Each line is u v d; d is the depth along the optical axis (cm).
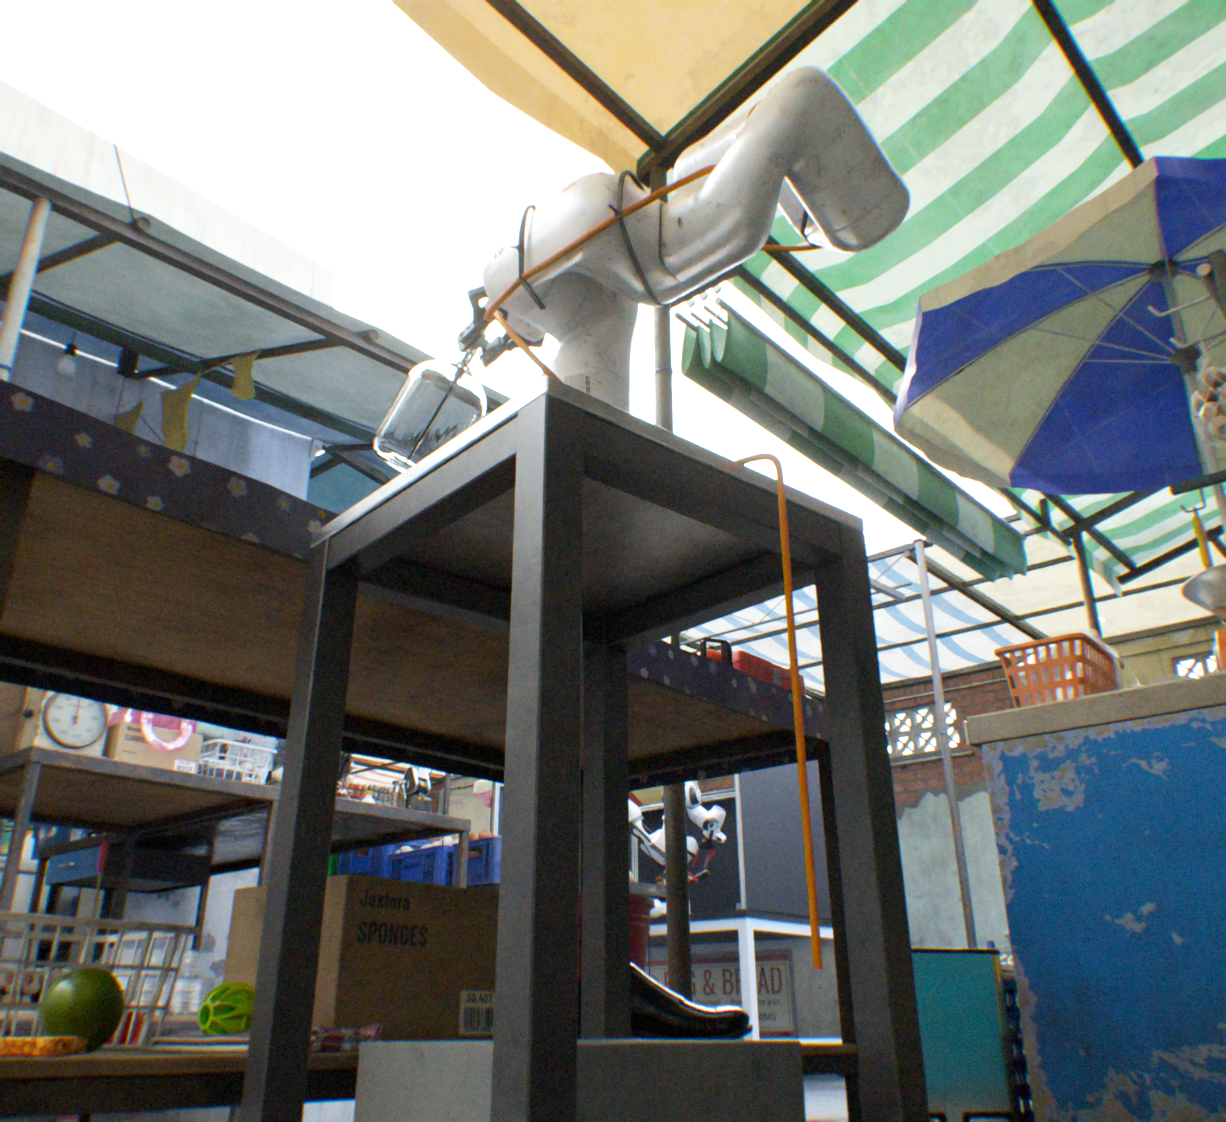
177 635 145.9
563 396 82.8
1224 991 166.3
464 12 260.8
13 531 91.6
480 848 446.1
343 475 634.4
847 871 92.3
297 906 92.9
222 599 133.8
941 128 311.8
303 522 111.7
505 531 104.8
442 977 146.3
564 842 70.0
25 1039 86.4
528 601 76.2
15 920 110.6
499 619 117.2
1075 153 331.5
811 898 78.2
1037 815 192.5
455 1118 77.4
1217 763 176.4
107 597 133.1
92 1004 99.2
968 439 368.6
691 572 114.4
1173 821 178.1
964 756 880.5
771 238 338.7
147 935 121.7
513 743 73.0
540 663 73.2
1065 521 527.8
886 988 86.8
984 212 339.8
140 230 314.3
